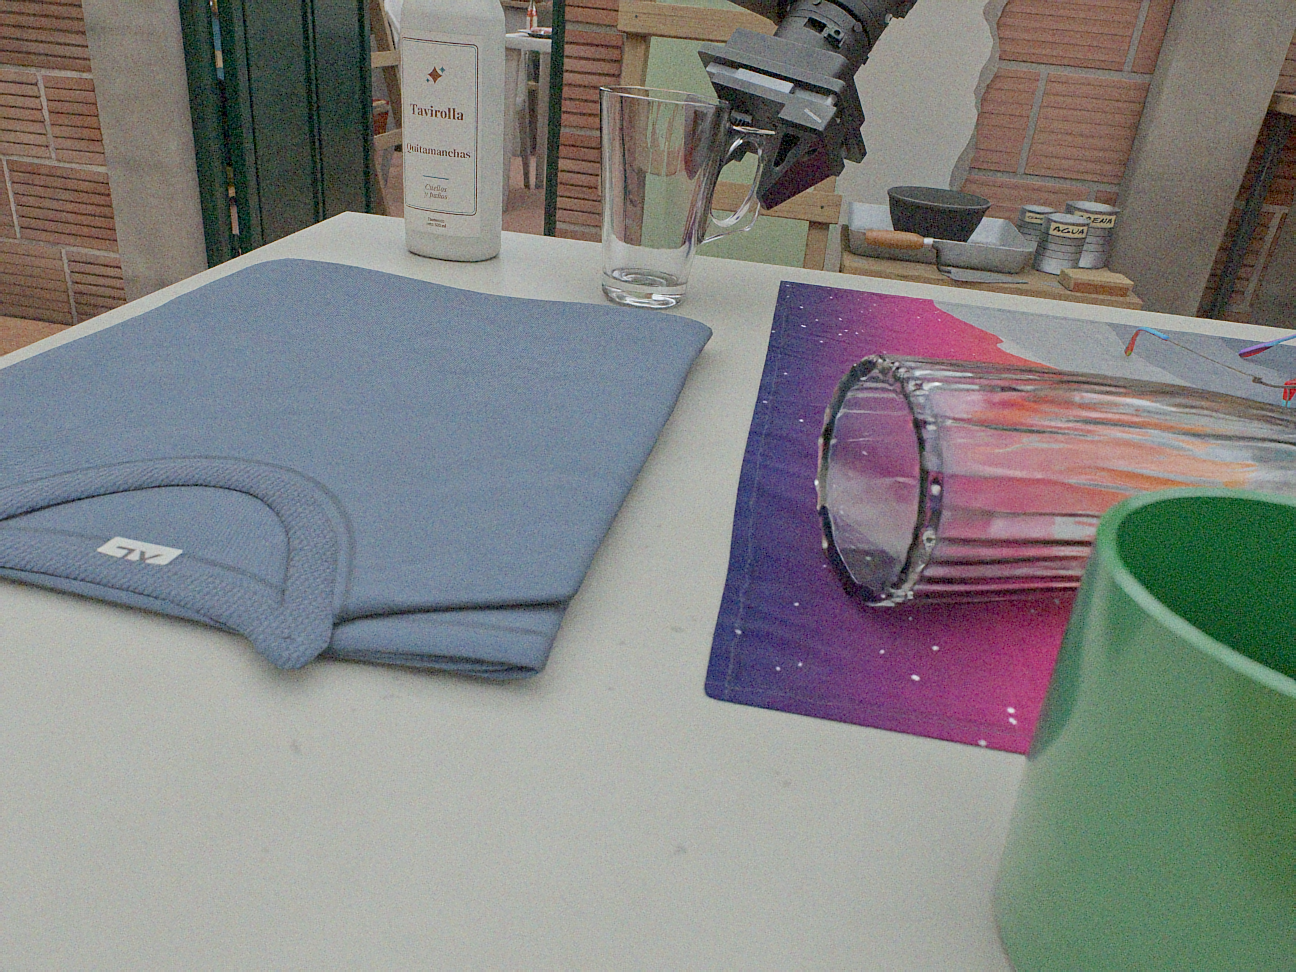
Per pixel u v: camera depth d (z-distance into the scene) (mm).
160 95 2355
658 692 280
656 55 2108
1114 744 170
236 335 476
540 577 304
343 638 280
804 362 547
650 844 230
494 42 626
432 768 246
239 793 234
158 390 414
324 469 367
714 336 578
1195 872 162
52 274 2611
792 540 365
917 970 206
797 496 398
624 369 466
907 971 206
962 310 673
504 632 283
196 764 241
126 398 404
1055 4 1955
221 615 283
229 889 210
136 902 205
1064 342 625
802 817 242
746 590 331
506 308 553
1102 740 173
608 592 325
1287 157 2004
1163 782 162
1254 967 161
